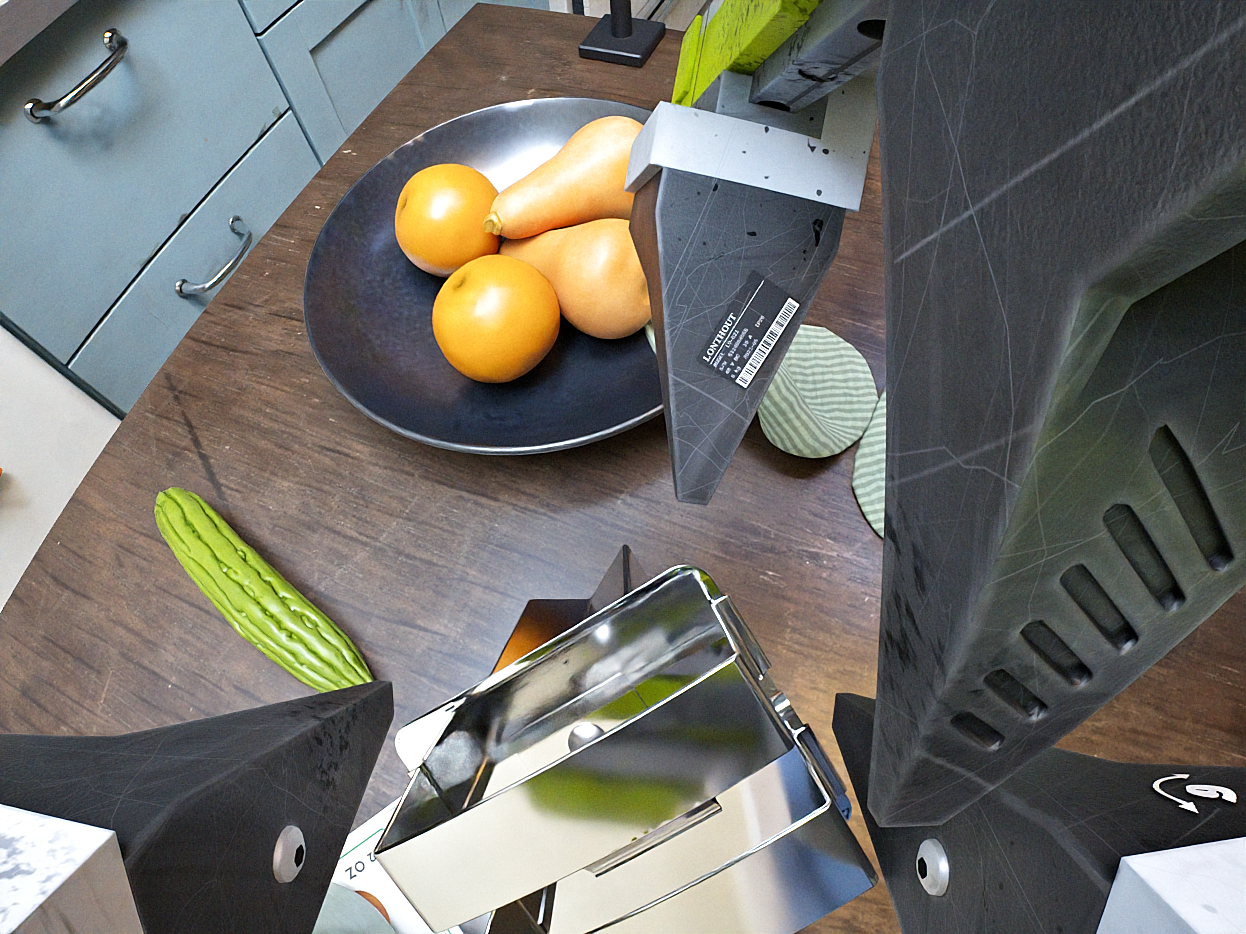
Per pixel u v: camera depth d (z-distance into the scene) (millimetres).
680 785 75
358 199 423
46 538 384
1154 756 283
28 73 445
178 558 338
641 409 341
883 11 68
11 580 446
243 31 625
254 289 461
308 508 379
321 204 495
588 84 535
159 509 353
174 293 678
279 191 766
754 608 336
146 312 652
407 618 347
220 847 51
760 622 332
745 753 75
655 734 75
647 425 387
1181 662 301
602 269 349
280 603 319
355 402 344
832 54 84
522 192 374
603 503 367
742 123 112
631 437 384
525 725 100
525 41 573
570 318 375
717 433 126
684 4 1580
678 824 98
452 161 452
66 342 574
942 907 60
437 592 352
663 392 131
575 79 539
